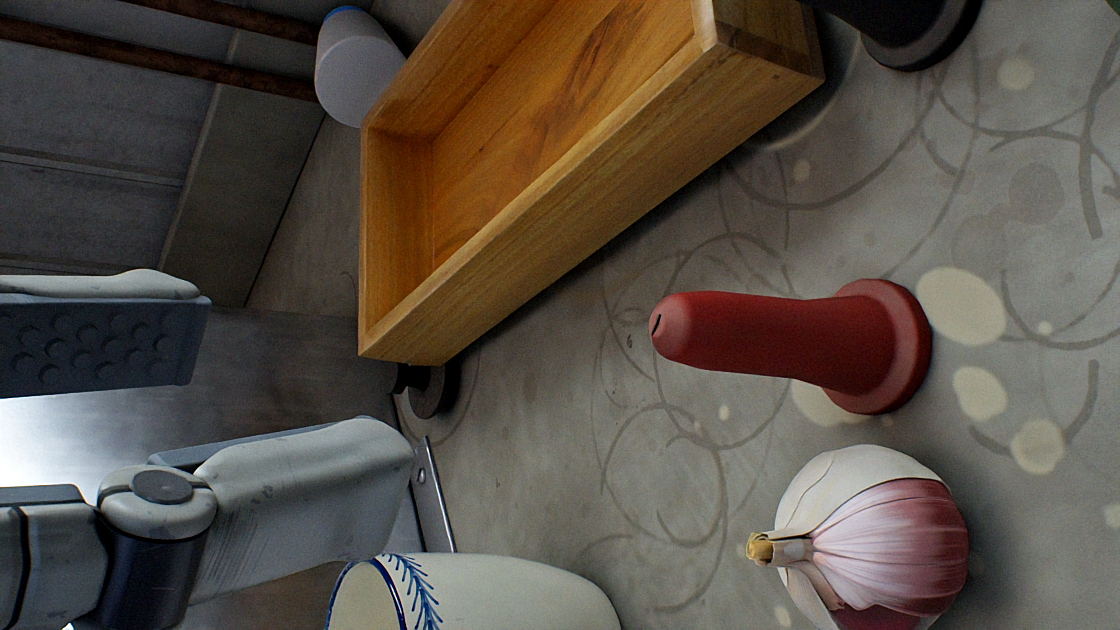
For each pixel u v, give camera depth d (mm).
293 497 122
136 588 107
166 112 814
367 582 443
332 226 799
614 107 456
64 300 147
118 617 108
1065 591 281
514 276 483
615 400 465
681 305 291
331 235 799
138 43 760
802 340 308
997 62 313
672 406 430
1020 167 303
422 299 501
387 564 404
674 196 441
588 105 476
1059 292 290
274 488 121
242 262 937
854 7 314
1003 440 301
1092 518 276
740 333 295
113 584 106
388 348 556
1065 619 280
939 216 326
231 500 115
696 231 427
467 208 573
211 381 611
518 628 404
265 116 817
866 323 321
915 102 338
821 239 368
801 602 297
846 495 285
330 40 661
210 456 121
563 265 476
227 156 838
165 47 769
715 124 374
